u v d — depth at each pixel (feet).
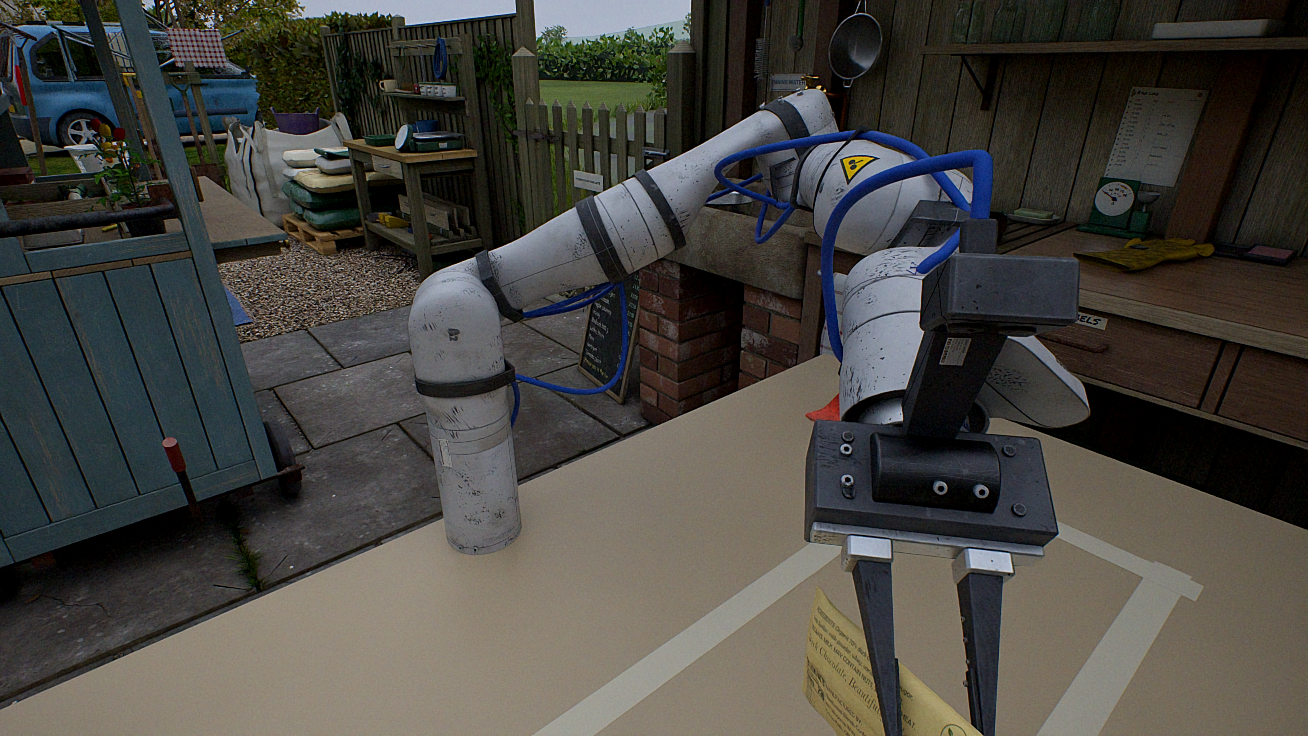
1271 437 3.531
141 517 5.621
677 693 2.010
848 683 1.046
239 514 6.701
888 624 0.960
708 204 6.929
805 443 3.315
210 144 18.738
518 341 10.793
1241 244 4.848
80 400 5.102
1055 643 2.171
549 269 2.345
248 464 6.042
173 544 6.283
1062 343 4.085
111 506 5.453
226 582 5.815
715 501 2.884
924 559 2.540
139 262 5.060
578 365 9.744
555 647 2.171
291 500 6.908
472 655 2.144
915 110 6.446
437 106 13.996
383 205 16.557
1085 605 2.321
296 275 14.330
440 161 13.104
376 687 2.037
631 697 1.997
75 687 2.044
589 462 3.172
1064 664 2.096
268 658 2.139
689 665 2.102
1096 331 4.035
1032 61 5.561
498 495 2.513
